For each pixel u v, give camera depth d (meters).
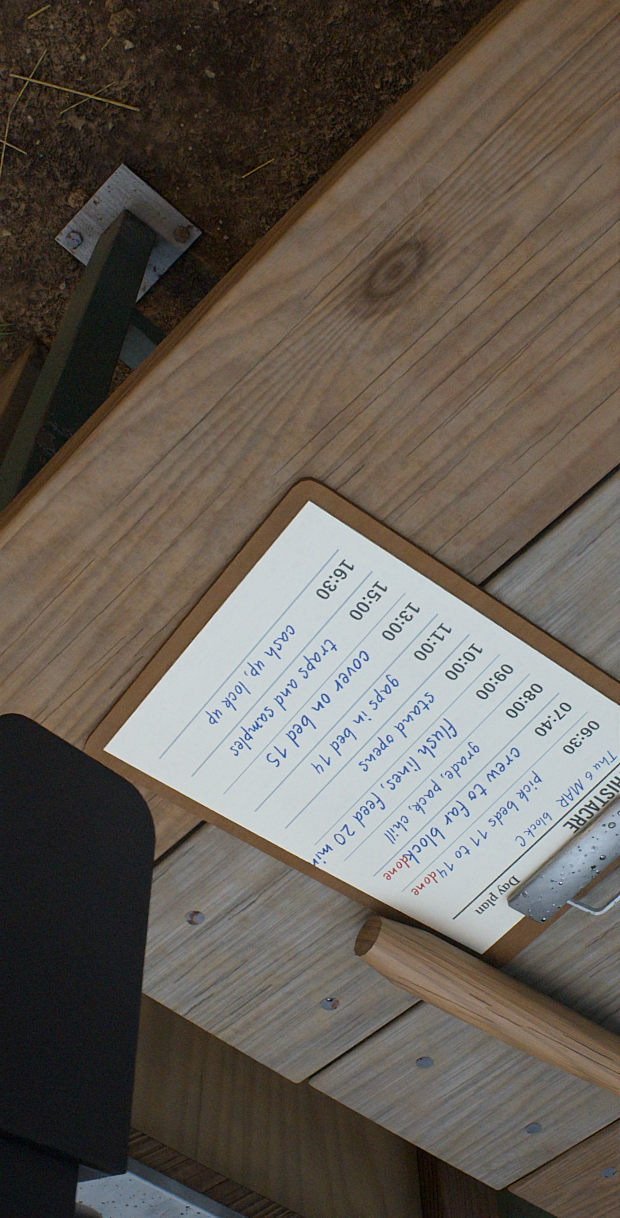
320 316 0.498
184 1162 0.720
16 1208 0.102
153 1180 0.691
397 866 0.633
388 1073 0.717
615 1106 0.741
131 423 0.518
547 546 0.551
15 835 0.117
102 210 1.260
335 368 0.509
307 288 0.493
